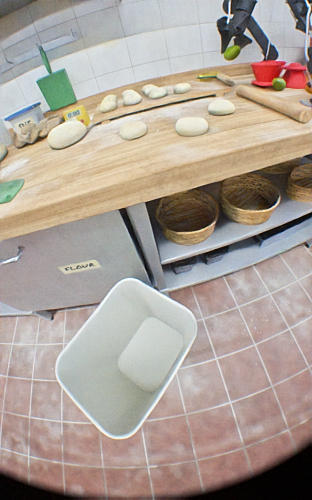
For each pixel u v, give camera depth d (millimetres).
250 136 281
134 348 725
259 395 444
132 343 745
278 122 300
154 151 318
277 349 552
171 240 597
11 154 634
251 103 417
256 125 309
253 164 284
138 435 439
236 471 244
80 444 424
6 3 440
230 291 830
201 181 294
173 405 513
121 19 635
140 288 567
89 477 306
